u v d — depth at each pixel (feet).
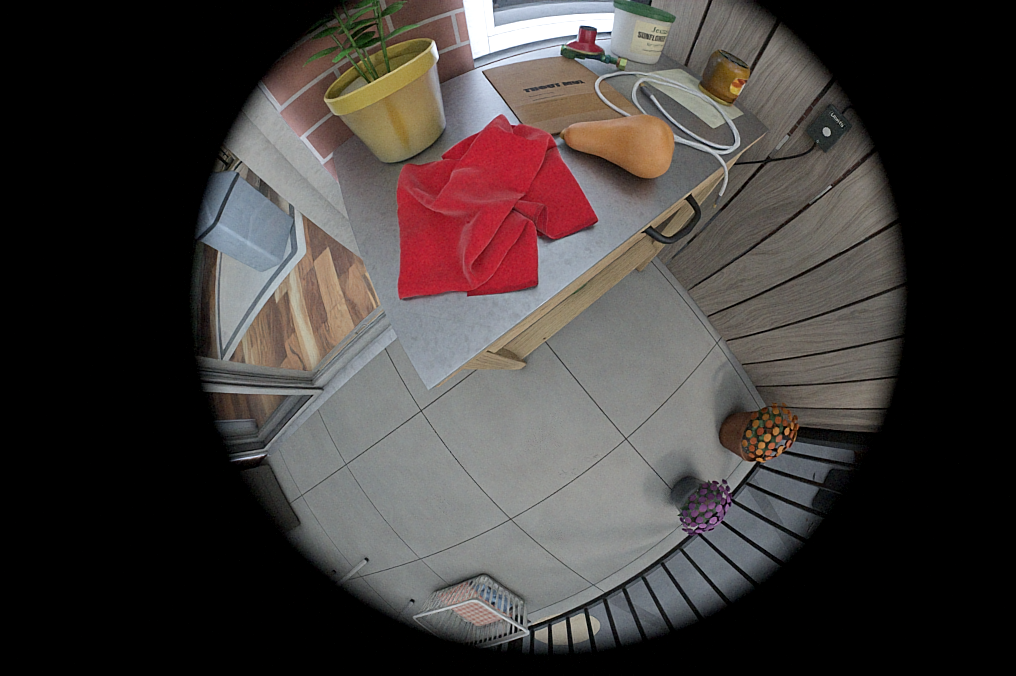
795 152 1.048
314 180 1.043
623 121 0.668
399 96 0.554
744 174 1.584
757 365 2.686
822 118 0.675
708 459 2.812
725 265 2.539
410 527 2.409
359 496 2.476
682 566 2.194
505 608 1.852
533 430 2.984
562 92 0.955
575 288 1.120
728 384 3.141
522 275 0.679
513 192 0.753
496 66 1.076
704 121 0.970
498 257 0.670
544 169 0.786
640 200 0.788
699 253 2.692
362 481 2.574
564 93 0.953
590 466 2.845
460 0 0.693
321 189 1.132
